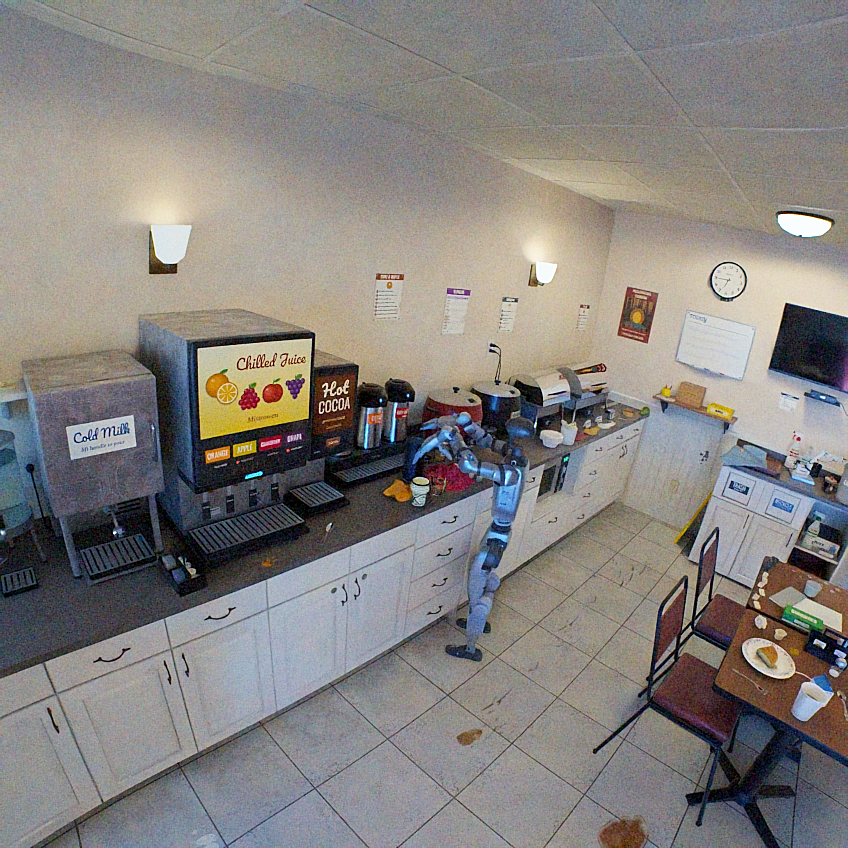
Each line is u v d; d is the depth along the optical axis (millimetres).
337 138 1958
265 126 1713
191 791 1585
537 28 1003
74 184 1321
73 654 1183
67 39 1168
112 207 1436
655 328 3965
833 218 2178
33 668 1103
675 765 1902
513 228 3041
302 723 1996
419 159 2317
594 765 1911
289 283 2068
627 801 1736
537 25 988
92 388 1211
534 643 2665
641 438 4248
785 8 758
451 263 2748
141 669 1370
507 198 2900
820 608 1914
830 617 1852
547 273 3257
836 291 2905
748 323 3411
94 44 1214
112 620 1262
